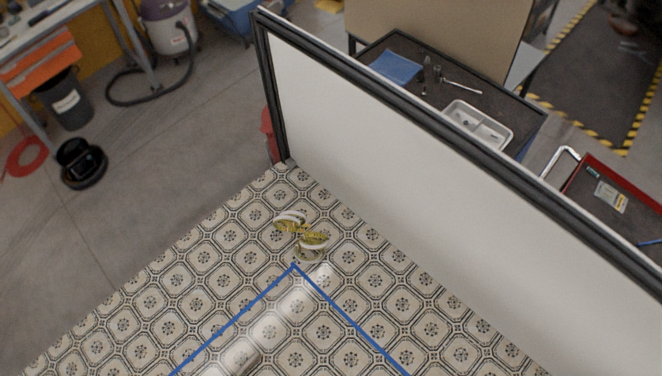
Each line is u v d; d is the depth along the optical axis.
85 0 1.973
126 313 1.098
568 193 1.220
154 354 1.032
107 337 1.055
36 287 1.929
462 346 1.039
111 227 2.149
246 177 2.331
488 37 1.379
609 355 0.733
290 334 1.070
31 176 2.373
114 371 0.999
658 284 0.506
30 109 2.479
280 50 0.971
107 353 1.028
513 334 1.000
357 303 1.118
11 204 2.246
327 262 1.191
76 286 1.941
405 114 0.726
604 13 3.430
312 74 0.934
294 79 1.015
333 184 1.264
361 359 1.029
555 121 2.555
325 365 1.022
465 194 0.790
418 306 1.109
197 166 2.384
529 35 2.775
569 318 0.770
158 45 2.779
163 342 1.053
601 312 0.679
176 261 1.196
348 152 1.052
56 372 0.985
